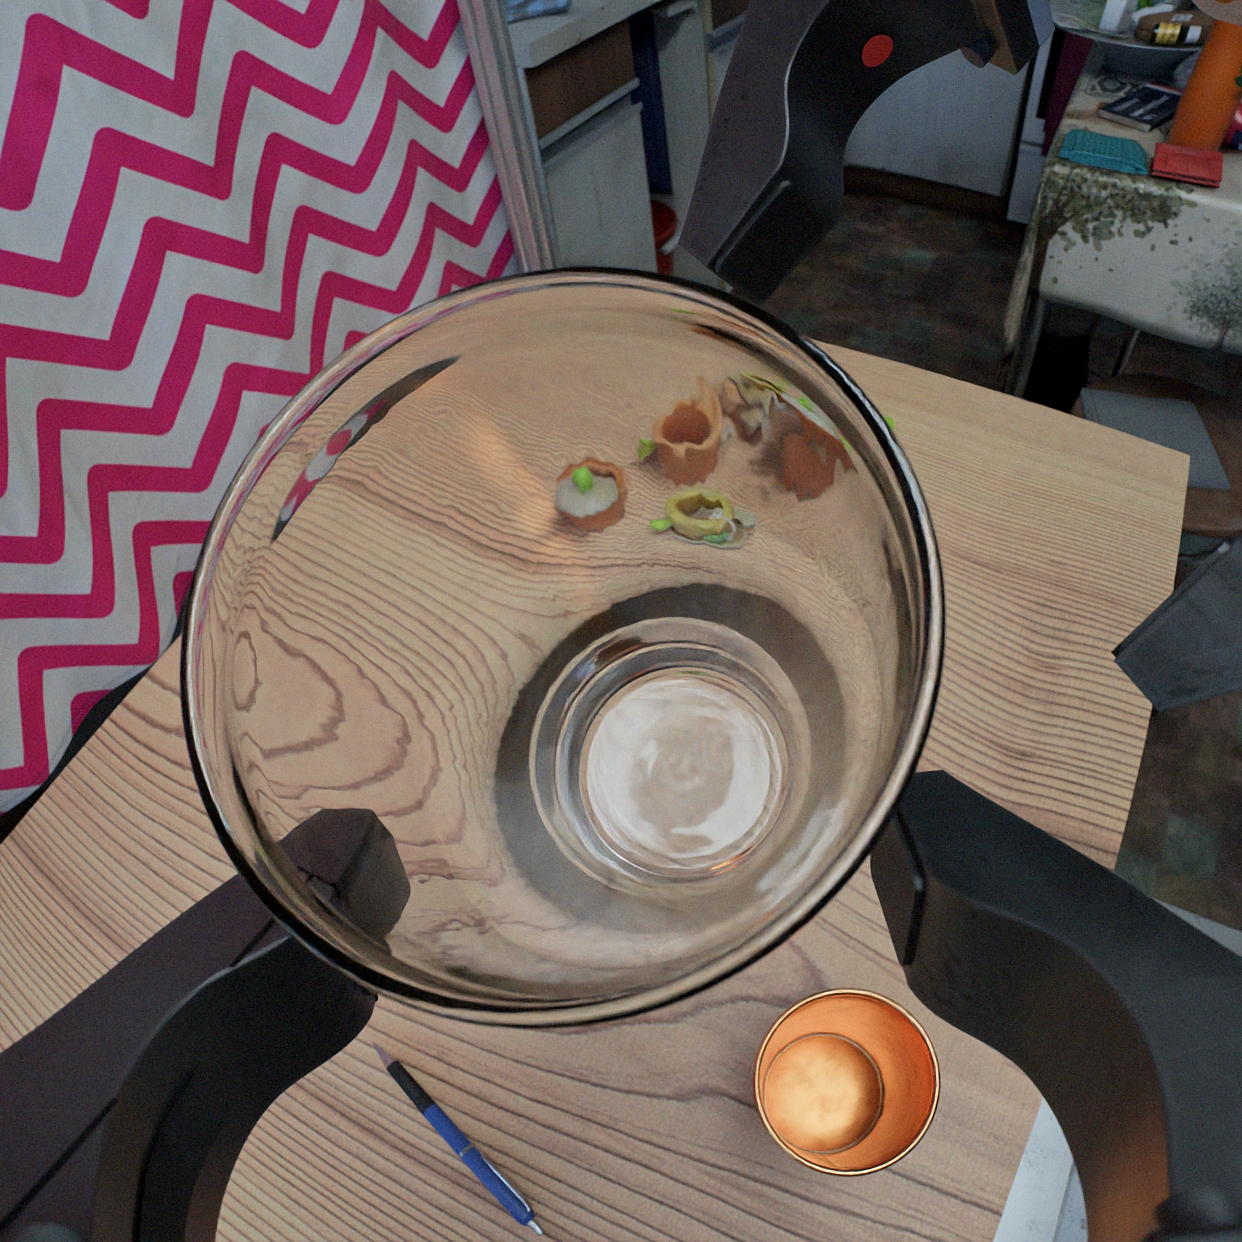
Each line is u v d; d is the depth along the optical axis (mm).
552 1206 362
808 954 427
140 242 483
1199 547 1385
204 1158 74
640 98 1420
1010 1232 487
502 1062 410
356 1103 402
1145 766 1151
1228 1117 52
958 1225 331
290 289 623
